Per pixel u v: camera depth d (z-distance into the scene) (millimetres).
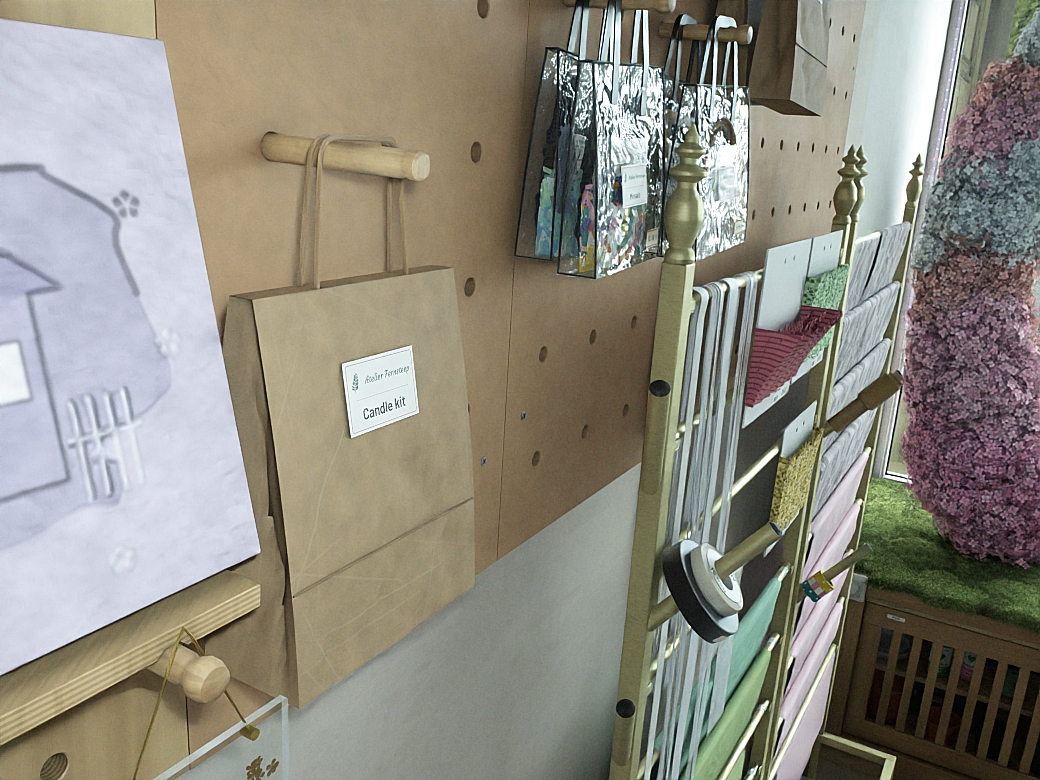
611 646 1265
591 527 1119
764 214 1388
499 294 749
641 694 949
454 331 561
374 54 564
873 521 3040
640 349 1046
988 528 2659
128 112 379
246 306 436
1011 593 2579
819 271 1326
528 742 1075
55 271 349
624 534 1225
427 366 538
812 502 1632
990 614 2499
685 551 902
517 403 812
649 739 1016
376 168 464
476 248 706
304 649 462
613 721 1336
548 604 1049
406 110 601
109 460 366
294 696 465
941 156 3171
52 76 351
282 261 529
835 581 2152
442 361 551
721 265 1250
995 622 2510
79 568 353
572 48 742
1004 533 2663
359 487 490
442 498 561
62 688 338
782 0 999
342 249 572
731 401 1058
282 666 472
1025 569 2715
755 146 1284
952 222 2576
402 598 533
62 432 349
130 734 495
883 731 2761
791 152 1457
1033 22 2456
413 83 602
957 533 2760
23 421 336
